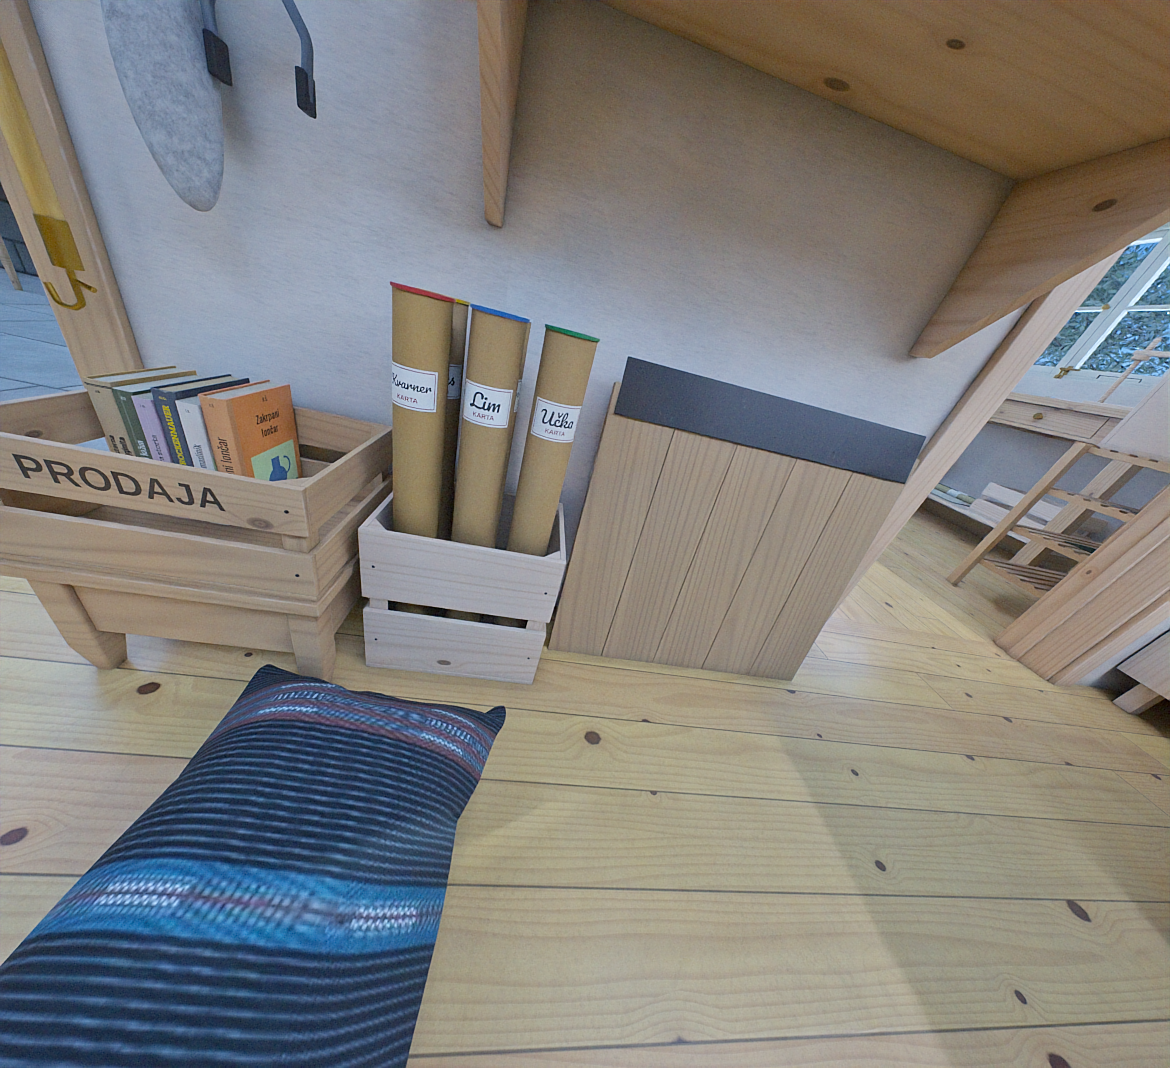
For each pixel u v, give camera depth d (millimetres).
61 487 389
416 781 412
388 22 432
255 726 419
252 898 300
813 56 424
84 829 407
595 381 646
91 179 487
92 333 560
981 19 339
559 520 679
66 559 433
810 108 484
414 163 494
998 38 351
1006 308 523
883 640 1139
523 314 589
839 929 492
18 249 2521
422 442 485
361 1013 283
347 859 336
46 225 456
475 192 512
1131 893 631
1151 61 335
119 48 367
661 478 660
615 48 450
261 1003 262
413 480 508
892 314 614
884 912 521
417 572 555
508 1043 354
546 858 482
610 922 444
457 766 460
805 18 383
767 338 624
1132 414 1312
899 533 2219
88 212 496
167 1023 245
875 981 456
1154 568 1004
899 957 481
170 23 371
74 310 512
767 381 660
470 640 634
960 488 2803
